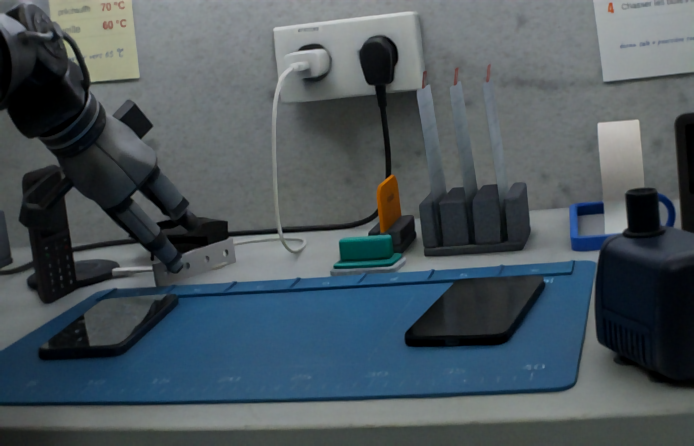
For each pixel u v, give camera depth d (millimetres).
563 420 645
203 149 1309
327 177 1281
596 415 641
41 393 791
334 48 1208
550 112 1208
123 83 1316
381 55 1177
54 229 1079
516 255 1038
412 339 799
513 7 1195
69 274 1101
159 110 1312
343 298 954
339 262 1053
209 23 1277
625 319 690
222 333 893
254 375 780
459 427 661
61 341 890
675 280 644
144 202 1340
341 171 1276
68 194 1361
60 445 729
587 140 1205
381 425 673
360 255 1048
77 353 868
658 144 1188
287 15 1254
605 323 719
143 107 1316
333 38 1206
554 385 688
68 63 941
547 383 693
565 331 790
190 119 1305
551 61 1197
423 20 1220
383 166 1263
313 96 1224
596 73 1189
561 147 1213
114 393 774
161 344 881
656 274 656
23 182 1044
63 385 804
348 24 1200
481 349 775
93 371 831
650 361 668
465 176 1068
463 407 681
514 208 1047
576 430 645
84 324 935
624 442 639
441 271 1003
